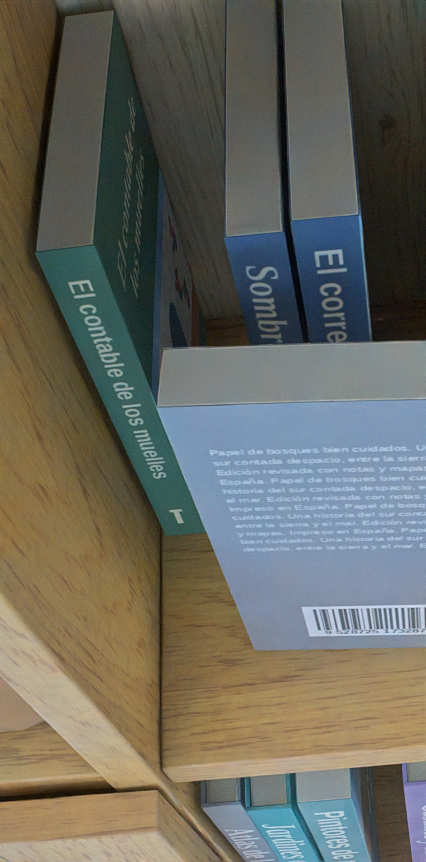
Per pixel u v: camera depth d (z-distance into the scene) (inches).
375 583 15.40
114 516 15.45
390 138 16.55
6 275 11.36
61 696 13.27
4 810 16.88
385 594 15.74
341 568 14.95
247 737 17.09
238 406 11.40
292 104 12.60
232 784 19.62
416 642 17.39
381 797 30.46
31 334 12.14
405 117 16.19
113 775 16.43
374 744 17.03
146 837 16.88
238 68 13.16
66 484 13.19
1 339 11.11
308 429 11.83
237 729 17.14
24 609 11.31
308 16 13.22
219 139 16.23
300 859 23.21
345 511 13.51
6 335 11.28
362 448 12.20
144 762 16.06
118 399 14.76
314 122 12.48
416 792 19.52
